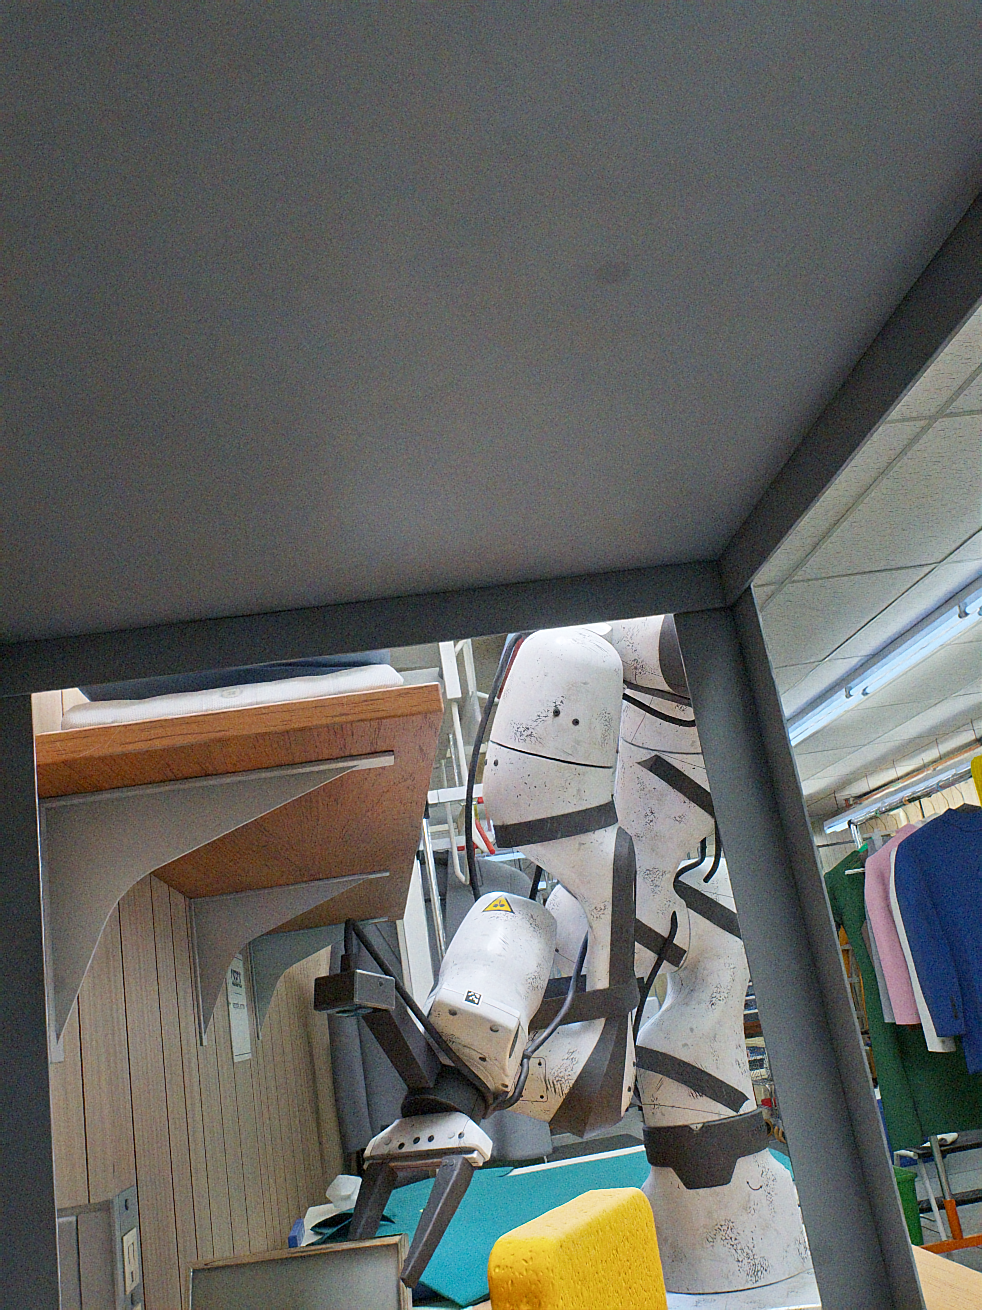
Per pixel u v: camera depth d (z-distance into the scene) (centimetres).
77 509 45.8
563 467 49.2
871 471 336.4
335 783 84.7
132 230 31.0
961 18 28.5
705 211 34.2
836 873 431.4
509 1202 159.3
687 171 32.3
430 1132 84.5
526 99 28.8
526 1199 159.5
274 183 30.2
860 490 349.2
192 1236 109.9
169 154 28.6
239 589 56.4
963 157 33.7
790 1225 108.5
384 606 60.7
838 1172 54.6
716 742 60.5
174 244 31.8
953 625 522.5
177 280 33.3
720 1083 111.0
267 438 42.8
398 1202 176.0
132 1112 91.4
